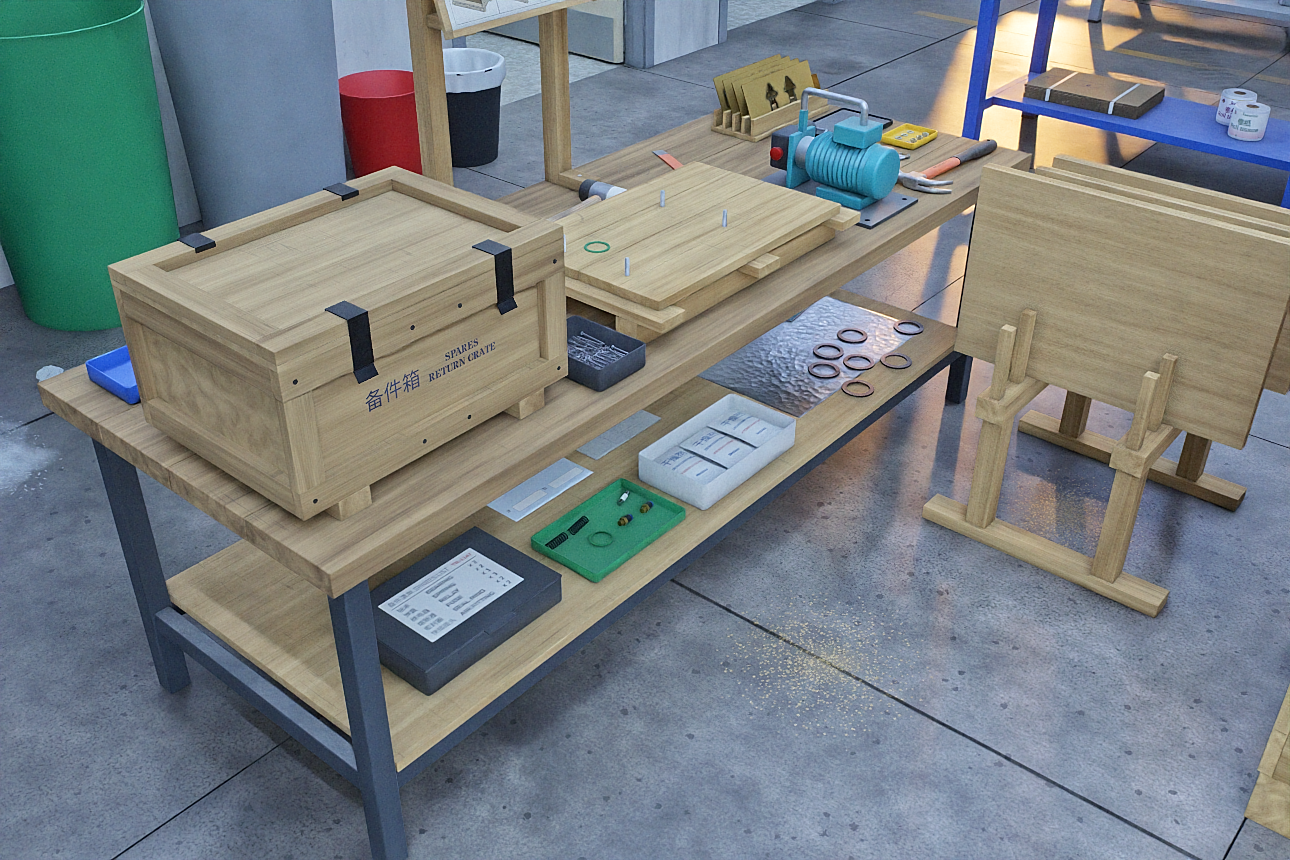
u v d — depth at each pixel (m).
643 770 2.043
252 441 1.571
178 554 2.516
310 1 3.400
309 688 1.917
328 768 2.043
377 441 1.603
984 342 2.494
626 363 1.874
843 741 2.099
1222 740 2.106
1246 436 2.230
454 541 2.141
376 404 1.579
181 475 1.663
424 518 1.588
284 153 3.536
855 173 2.389
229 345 1.465
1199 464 2.676
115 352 1.894
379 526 1.570
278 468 1.555
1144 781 2.029
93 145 3.077
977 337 2.500
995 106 4.966
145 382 1.676
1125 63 5.482
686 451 2.454
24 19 3.295
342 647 1.647
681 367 1.932
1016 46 5.702
